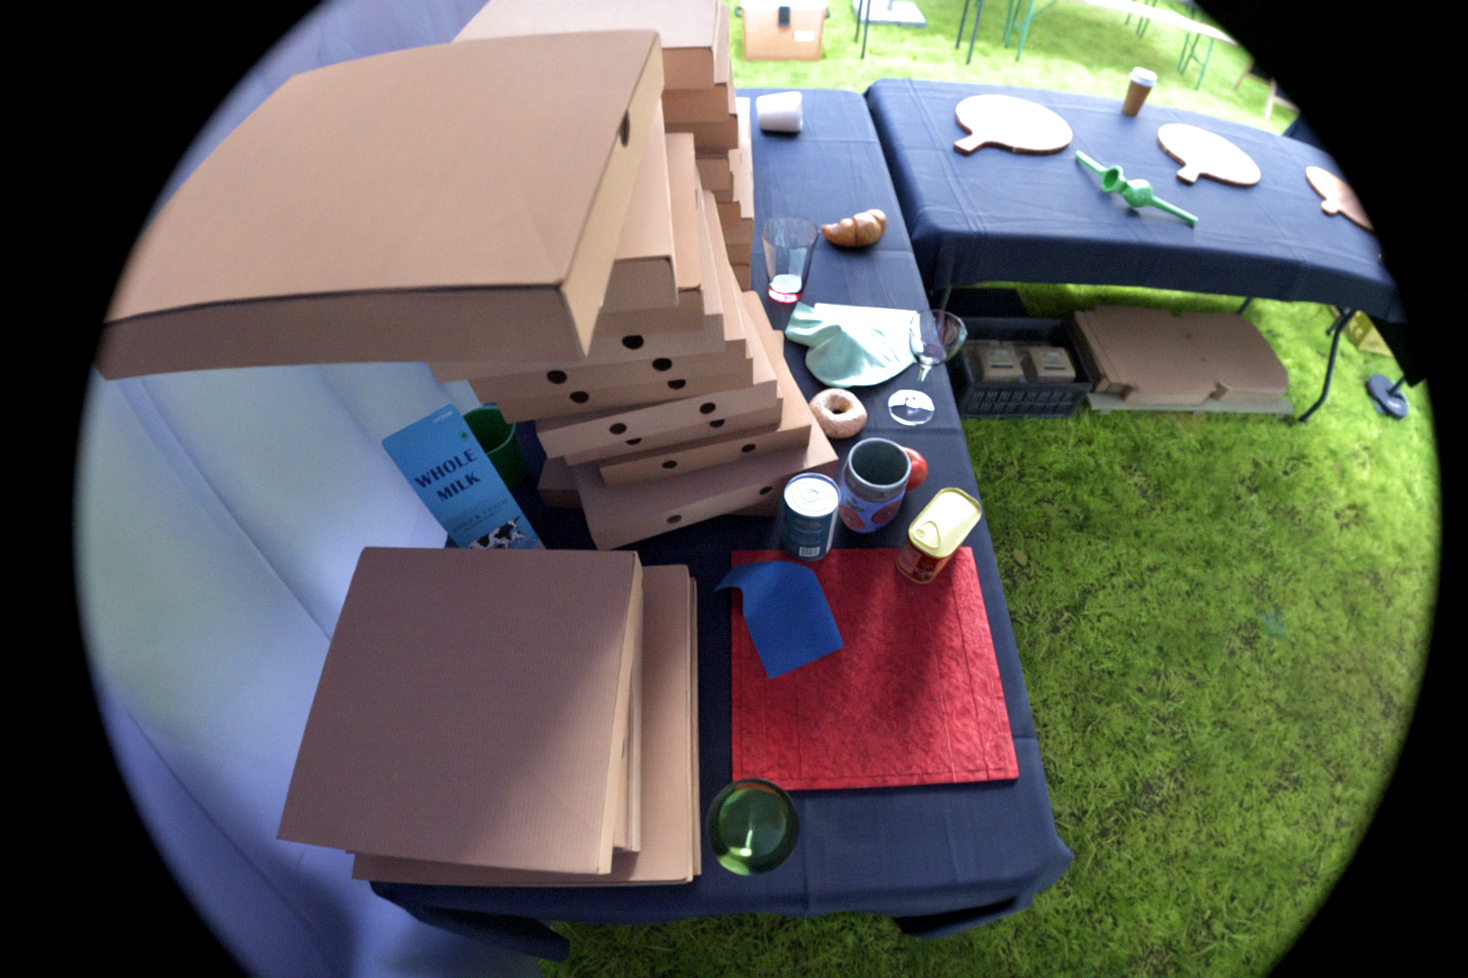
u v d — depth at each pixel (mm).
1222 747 1337
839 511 768
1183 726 1379
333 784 424
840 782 637
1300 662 1456
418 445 571
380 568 519
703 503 722
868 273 1082
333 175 308
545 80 361
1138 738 1367
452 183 295
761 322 812
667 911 585
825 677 696
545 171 298
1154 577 1589
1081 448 1807
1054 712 1403
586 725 454
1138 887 1197
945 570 767
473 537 665
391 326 268
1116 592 1566
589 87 352
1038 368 1752
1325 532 1657
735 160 880
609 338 505
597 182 293
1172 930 1137
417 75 379
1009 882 588
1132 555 1617
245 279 258
